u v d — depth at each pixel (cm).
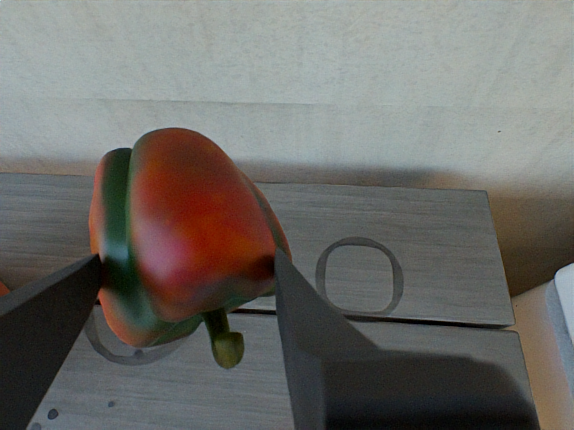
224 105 32.8
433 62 26.3
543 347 33.4
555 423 31.5
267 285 12.6
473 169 38.3
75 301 11.0
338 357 5.2
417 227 33.4
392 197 35.0
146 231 11.6
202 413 27.0
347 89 29.0
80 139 38.5
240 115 33.7
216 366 28.5
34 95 32.0
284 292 9.3
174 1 23.8
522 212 46.8
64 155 41.2
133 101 33.1
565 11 22.7
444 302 30.1
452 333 29.0
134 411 27.3
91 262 11.9
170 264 11.0
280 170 40.8
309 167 39.9
